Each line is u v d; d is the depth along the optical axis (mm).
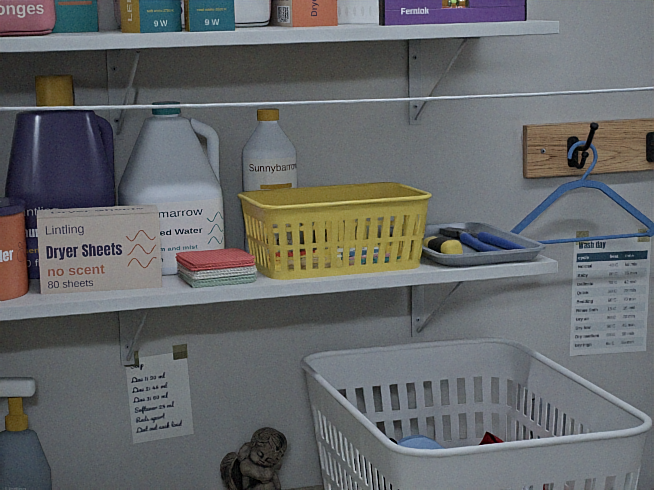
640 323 2641
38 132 2171
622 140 2552
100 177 2209
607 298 2613
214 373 2417
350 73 2405
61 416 2352
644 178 2598
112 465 2390
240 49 2344
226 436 2441
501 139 2504
